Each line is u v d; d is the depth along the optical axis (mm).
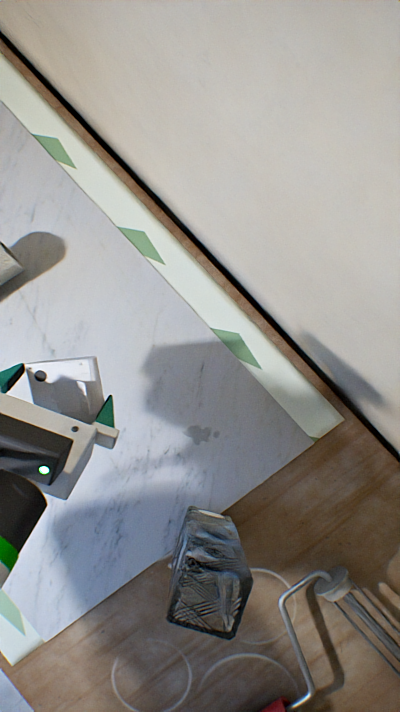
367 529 596
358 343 452
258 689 570
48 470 318
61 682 572
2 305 636
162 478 604
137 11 327
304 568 590
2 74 685
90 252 646
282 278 494
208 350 627
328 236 344
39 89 682
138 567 589
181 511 598
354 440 612
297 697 569
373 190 261
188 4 272
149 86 406
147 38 344
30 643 578
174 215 671
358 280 356
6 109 676
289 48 232
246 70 274
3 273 598
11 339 629
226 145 370
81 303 636
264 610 583
